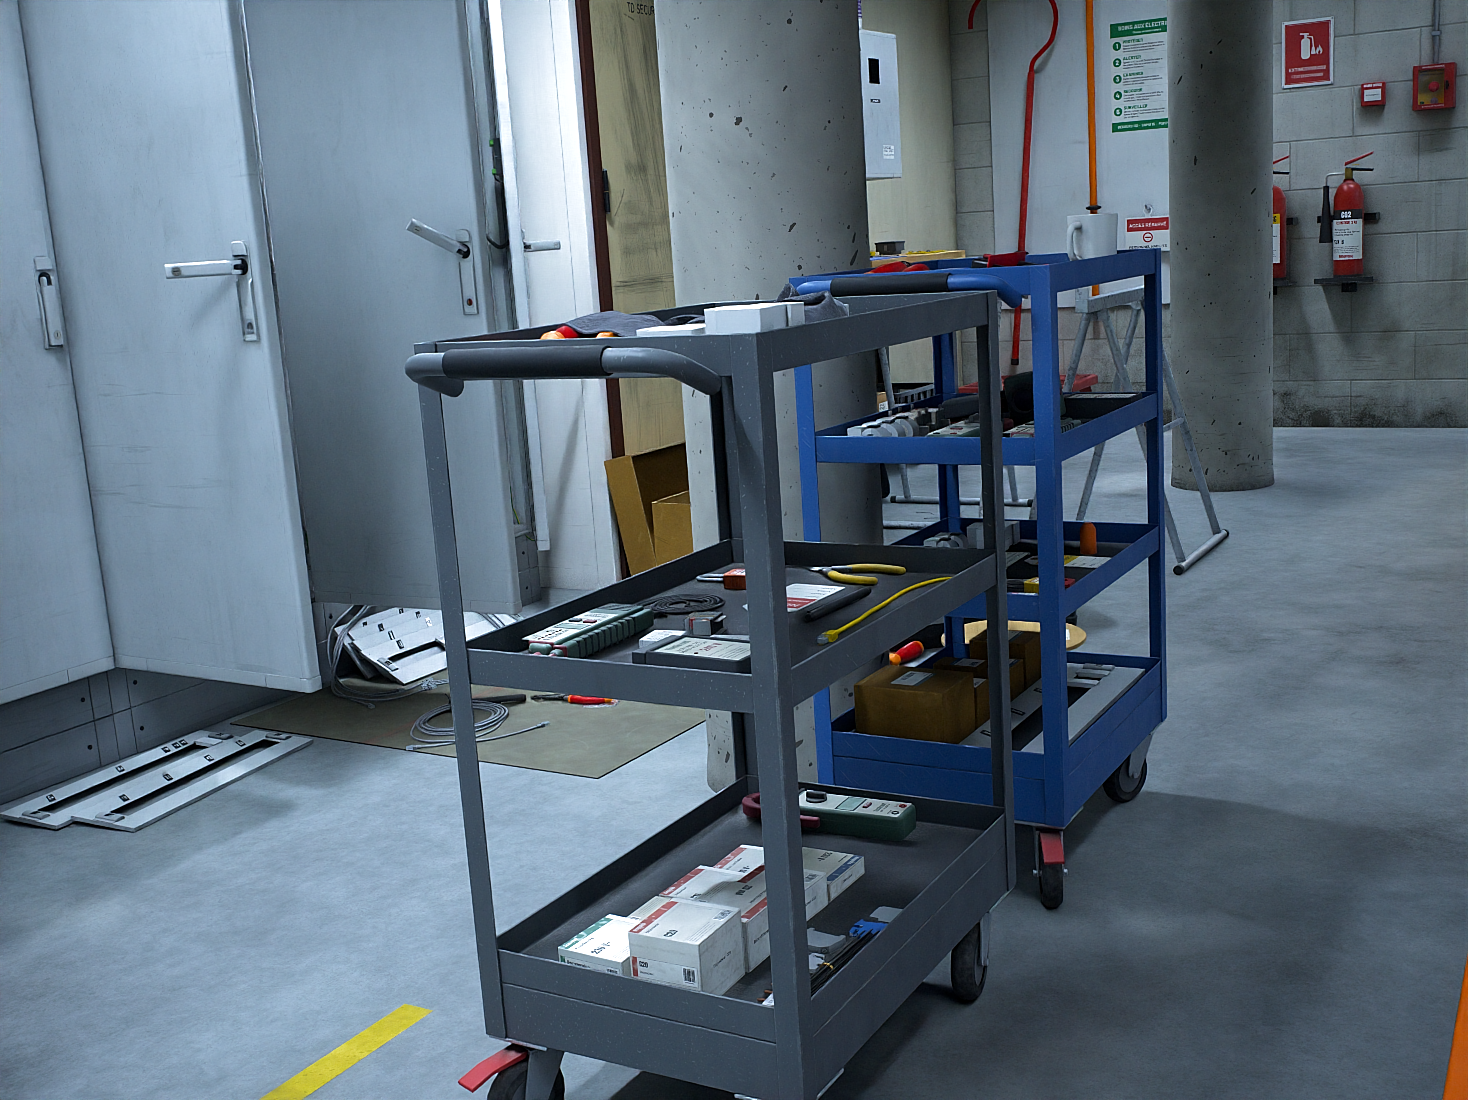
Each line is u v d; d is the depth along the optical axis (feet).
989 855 6.568
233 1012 7.075
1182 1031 6.368
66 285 10.133
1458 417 21.572
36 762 10.285
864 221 8.841
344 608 12.644
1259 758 9.404
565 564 15.262
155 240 9.606
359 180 11.243
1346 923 7.210
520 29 14.283
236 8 8.971
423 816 9.378
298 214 11.564
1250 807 8.658
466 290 10.998
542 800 9.513
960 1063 6.240
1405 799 8.622
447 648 5.543
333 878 8.531
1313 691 10.599
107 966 7.632
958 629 9.436
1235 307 17.647
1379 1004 6.473
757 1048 5.235
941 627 12.262
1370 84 21.151
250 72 11.615
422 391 5.363
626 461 14.533
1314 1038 6.247
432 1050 6.620
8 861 9.100
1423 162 21.151
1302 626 12.210
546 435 15.062
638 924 5.538
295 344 11.831
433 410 5.356
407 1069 6.479
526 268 13.318
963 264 8.949
